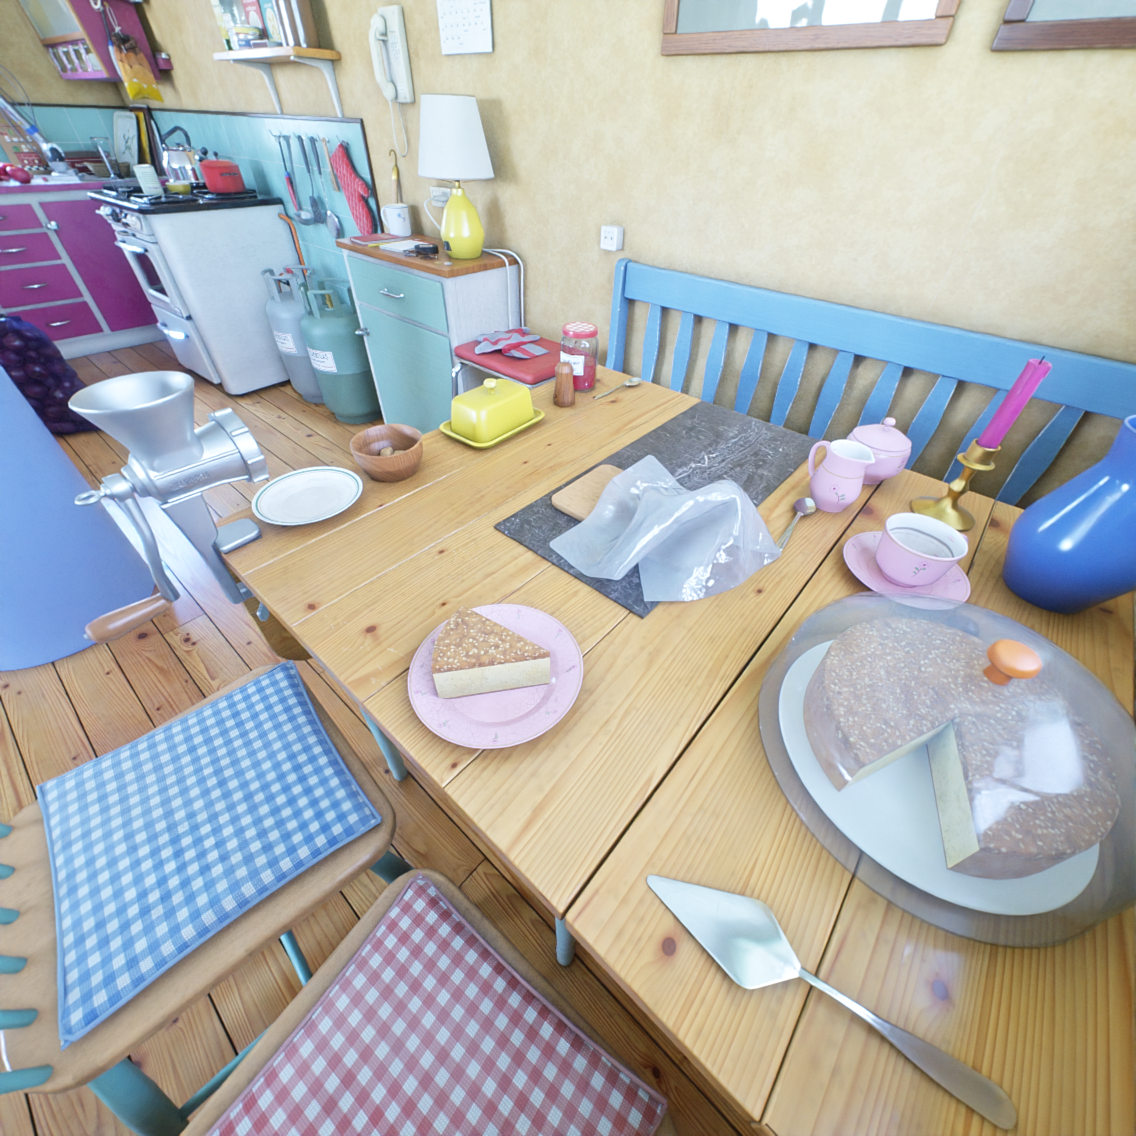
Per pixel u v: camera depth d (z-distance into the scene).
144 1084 0.557
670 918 0.333
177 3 2.152
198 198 2.227
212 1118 0.450
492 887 0.978
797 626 0.531
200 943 0.534
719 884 0.349
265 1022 0.824
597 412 0.906
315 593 0.546
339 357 2.174
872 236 1.010
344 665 0.477
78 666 1.332
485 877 0.991
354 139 1.841
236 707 0.736
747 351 1.289
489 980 0.511
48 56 2.655
